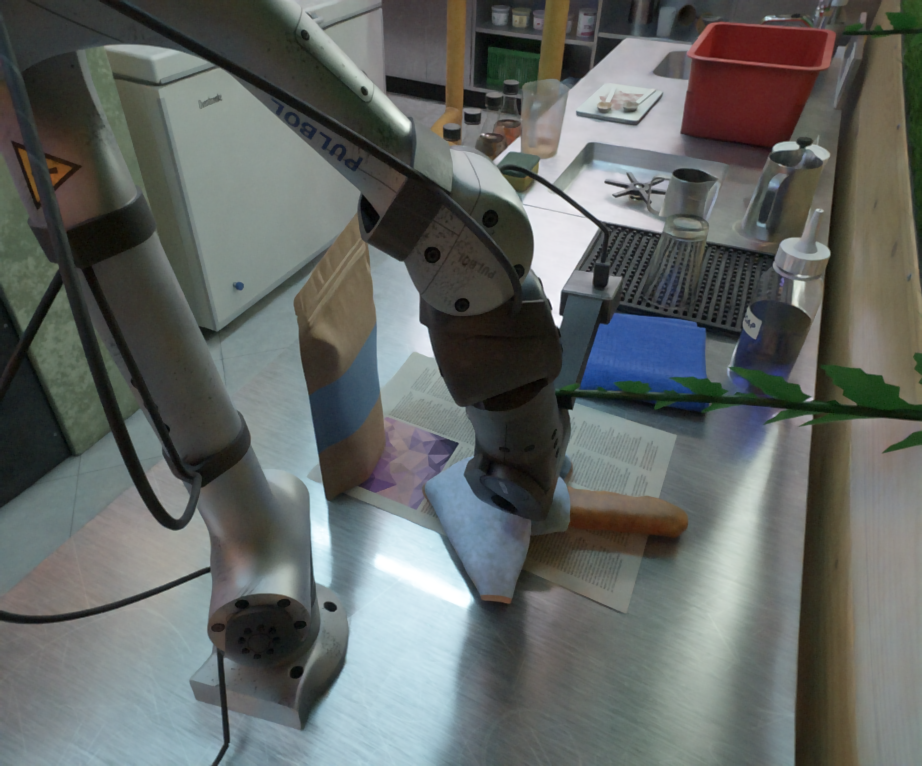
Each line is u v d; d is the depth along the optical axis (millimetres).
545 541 625
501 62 4168
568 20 3892
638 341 843
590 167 1438
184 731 494
